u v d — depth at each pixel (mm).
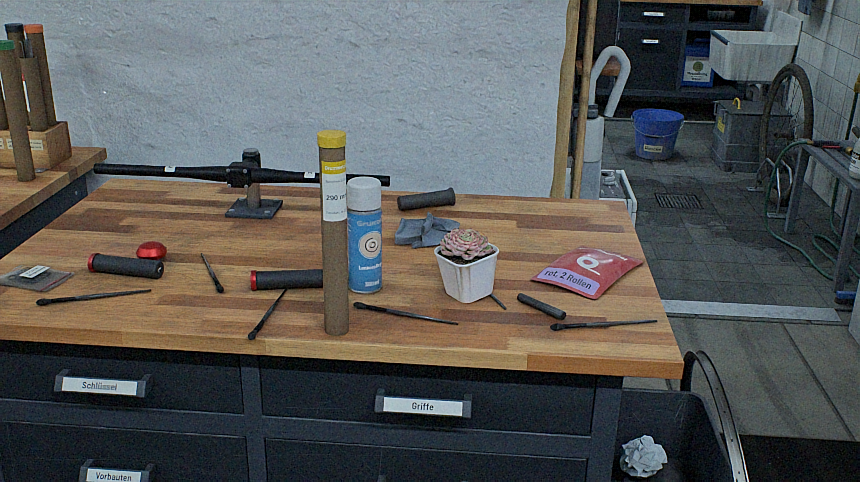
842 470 2374
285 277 1451
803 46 4837
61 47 2147
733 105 4892
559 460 1383
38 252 1590
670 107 6343
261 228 1721
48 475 1484
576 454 1375
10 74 1873
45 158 2040
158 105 2199
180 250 1611
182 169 1702
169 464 1453
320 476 1435
